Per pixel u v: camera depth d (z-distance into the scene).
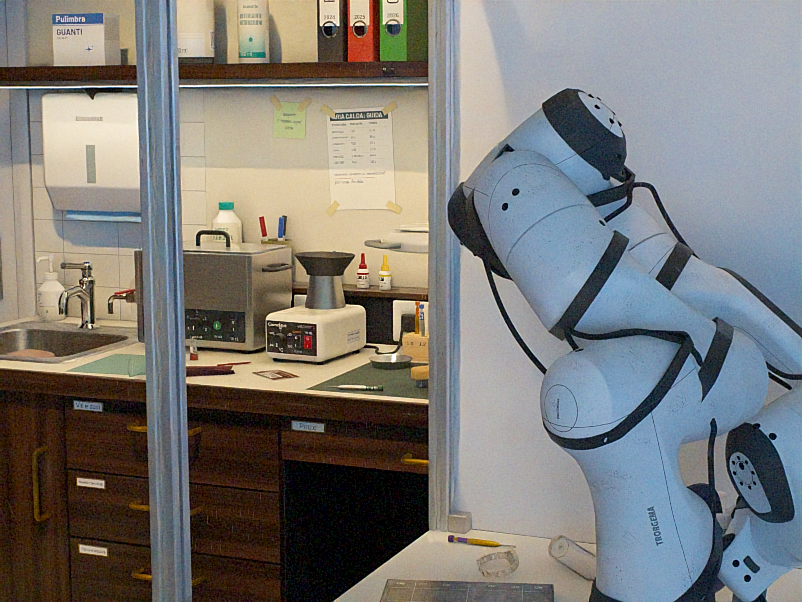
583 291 1.368
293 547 2.567
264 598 2.548
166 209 1.385
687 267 1.558
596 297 1.373
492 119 2.062
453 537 2.094
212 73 2.856
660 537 1.318
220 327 2.830
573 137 1.503
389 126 2.949
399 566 1.989
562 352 2.067
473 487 2.150
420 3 2.781
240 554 2.555
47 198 3.300
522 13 2.024
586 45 1.994
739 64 1.916
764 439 1.472
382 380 2.564
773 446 1.467
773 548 1.536
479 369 2.121
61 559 2.711
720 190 1.948
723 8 1.914
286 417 2.482
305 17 3.002
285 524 2.533
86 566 2.690
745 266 1.948
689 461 2.015
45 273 3.261
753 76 1.911
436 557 2.027
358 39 2.746
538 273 1.393
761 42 1.901
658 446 1.286
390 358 2.730
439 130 2.071
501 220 1.431
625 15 1.967
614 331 1.345
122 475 2.639
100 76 2.957
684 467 2.019
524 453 2.111
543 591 1.843
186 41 2.919
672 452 1.300
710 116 1.940
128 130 3.064
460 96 2.076
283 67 2.794
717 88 1.931
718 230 1.956
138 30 1.370
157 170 1.382
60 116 3.126
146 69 1.374
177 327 1.419
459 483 2.158
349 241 3.020
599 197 1.554
